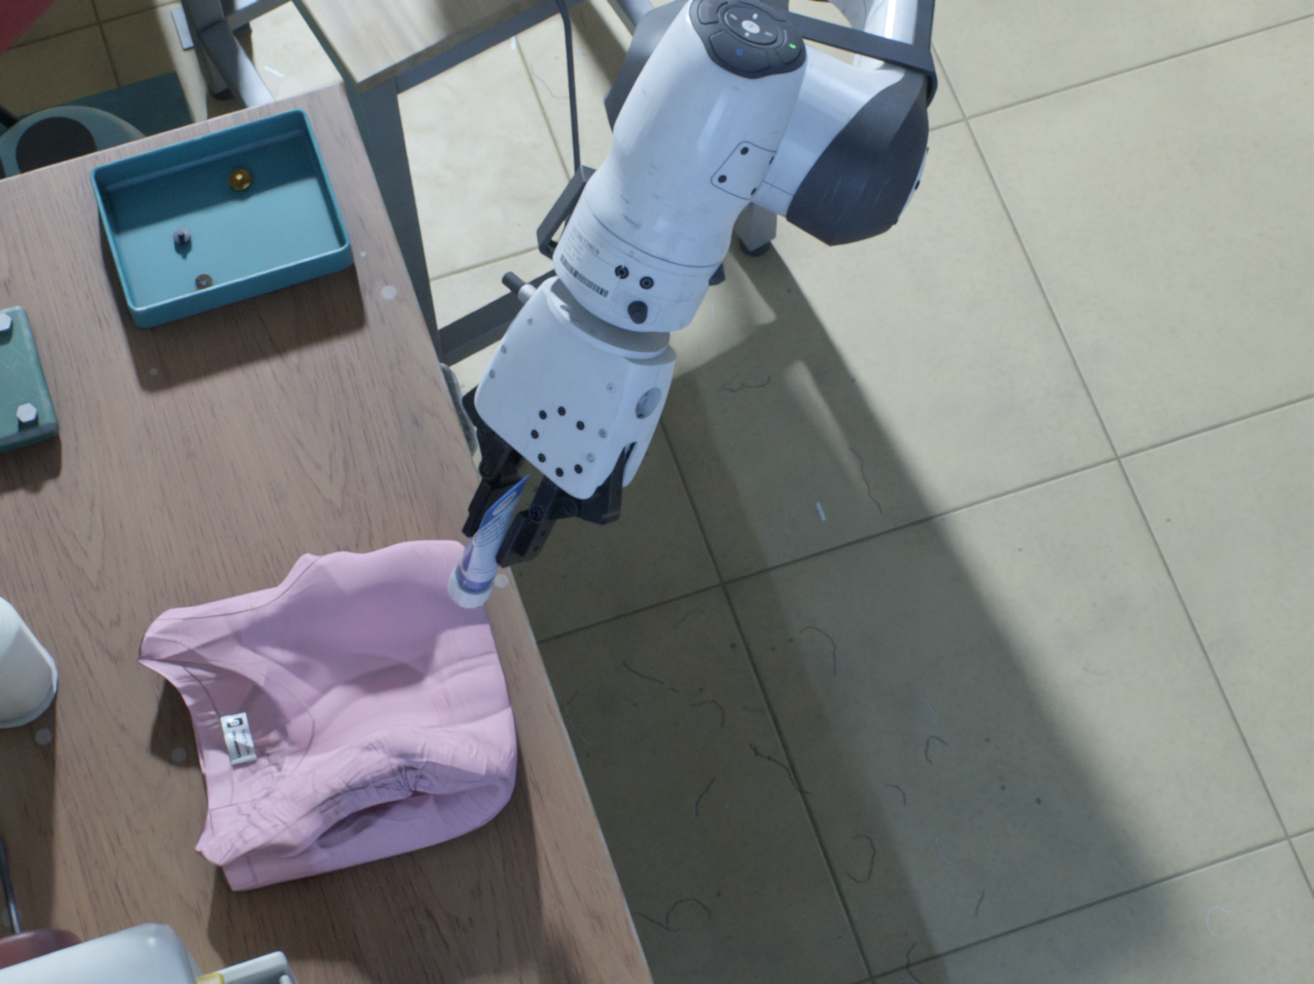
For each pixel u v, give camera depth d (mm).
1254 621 2675
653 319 1607
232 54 2785
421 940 1781
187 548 1891
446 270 2837
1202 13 2948
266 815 1785
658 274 1589
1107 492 2731
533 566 2707
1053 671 2658
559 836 1808
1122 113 2901
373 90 2209
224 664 1833
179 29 2951
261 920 1788
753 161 1563
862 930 2560
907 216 2856
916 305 2815
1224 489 2731
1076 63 2926
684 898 2574
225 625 1835
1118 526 2716
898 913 2566
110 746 1836
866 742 2632
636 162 1566
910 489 2735
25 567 1887
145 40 2951
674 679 2659
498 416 1688
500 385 1681
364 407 1932
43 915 1791
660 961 2551
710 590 2695
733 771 2622
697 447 2755
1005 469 2742
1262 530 2713
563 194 1643
